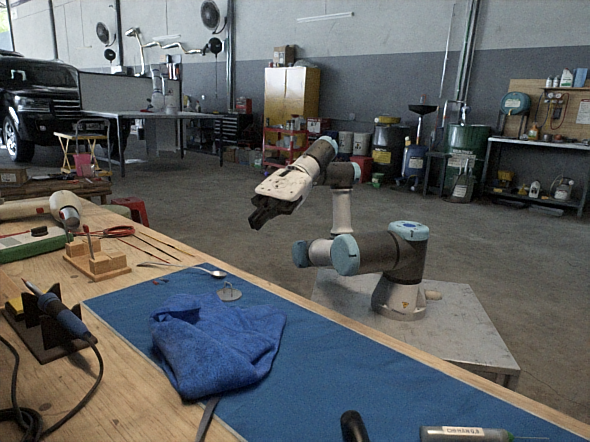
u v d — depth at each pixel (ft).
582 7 15.813
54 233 2.794
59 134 17.659
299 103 24.246
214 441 1.291
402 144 20.502
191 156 27.391
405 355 1.780
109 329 1.878
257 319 1.885
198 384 1.429
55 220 3.429
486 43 18.310
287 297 2.270
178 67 33.859
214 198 16.129
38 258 2.635
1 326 1.859
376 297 3.056
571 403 5.564
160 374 1.591
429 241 12.130
